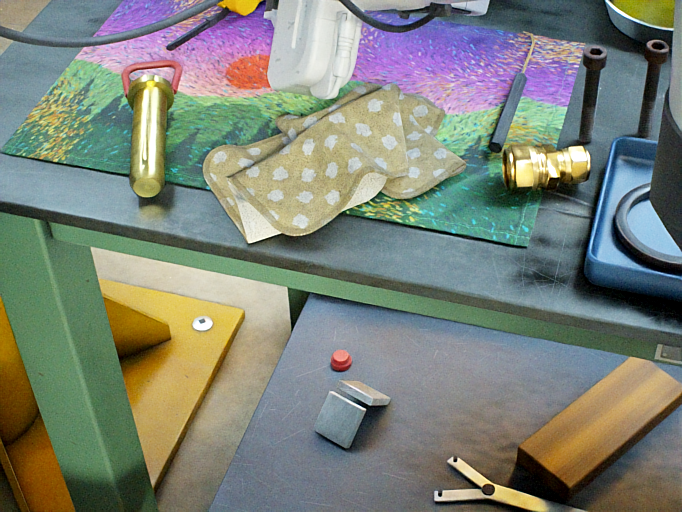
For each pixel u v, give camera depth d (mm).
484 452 1398
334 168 764
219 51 914
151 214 781
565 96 855
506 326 784
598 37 914
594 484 1357
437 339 1532
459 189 784
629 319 696
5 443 1645
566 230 754
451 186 786
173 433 1658
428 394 1467
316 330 1552
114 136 842
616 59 892
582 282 720
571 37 915
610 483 1356
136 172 776
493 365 1496
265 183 774
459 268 733
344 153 759
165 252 842
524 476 1370
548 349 1512
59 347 950
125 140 838
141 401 1702
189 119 852
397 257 742
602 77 875
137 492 1135
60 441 1055
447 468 1384
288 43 810
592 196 777
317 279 811
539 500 1337
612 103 851
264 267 820
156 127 806
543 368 1489
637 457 1381
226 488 1375
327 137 771
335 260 742
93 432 1024
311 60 777
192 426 1691
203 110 859
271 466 1396
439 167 787
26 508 1478
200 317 1811
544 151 765
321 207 759
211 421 1697
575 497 1345
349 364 1498
